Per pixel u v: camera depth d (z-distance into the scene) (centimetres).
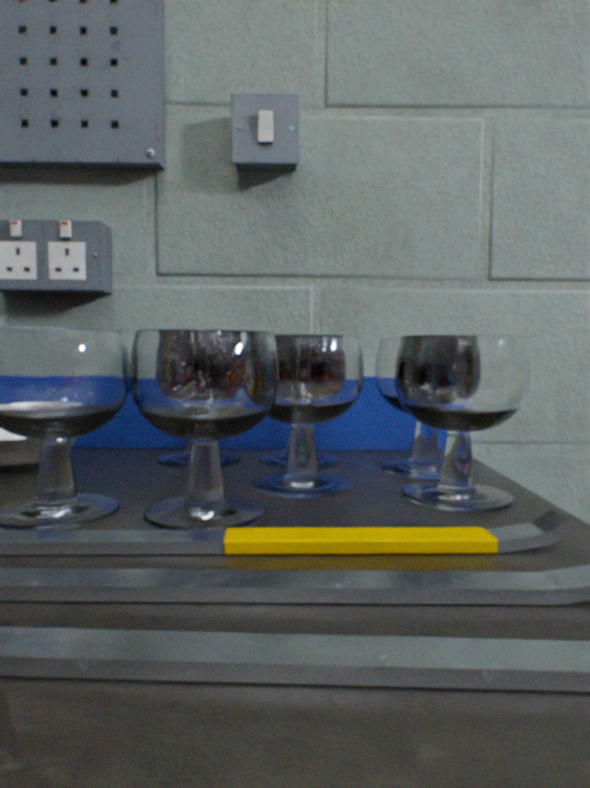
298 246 76.1
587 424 78.1
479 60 74.6
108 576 30.8
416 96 74.8
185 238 75.9
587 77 74.8
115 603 29.6
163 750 18.8
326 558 36.3
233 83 74.6
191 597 29.6
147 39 71.2
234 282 76.6
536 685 22.1
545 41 74.4
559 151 75.4
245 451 74.5
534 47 74.5
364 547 36.9
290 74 74.6
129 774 17.7
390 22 74.2
